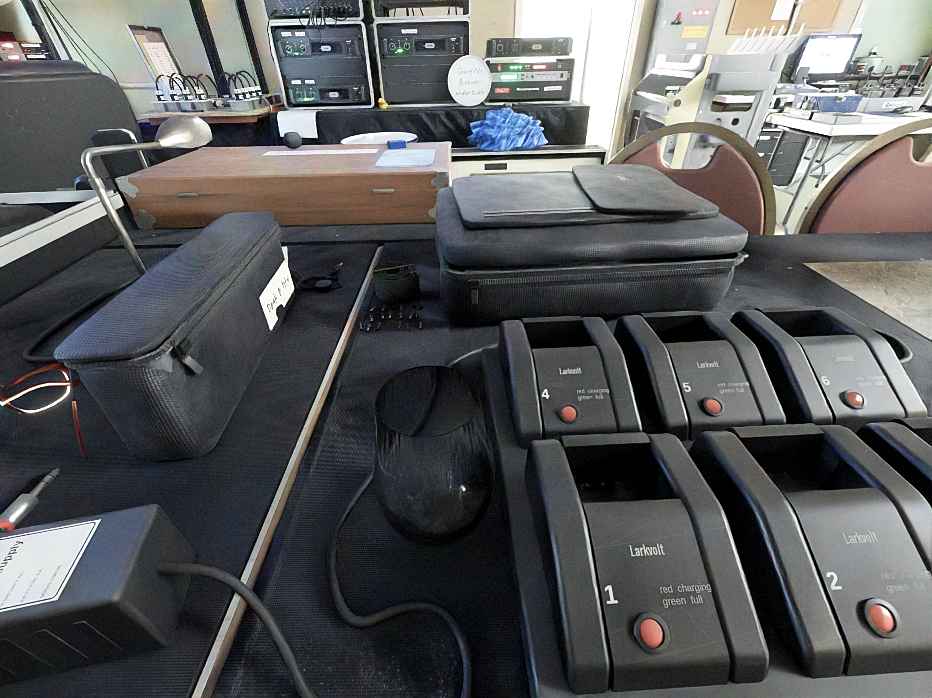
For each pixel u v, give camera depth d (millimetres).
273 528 328
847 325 406
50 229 708
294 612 277
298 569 300
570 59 2317
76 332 317
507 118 2171
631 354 407
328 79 2366
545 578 263
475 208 547
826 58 3456
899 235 799
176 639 264
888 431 293
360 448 392
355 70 2341
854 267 689
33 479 368
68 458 387
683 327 435
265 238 514
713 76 1839
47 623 218
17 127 1267
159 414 332
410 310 604
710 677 216
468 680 240
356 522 330
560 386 364
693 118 1955
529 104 2424
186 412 350
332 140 2369
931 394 437
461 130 2353
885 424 300
